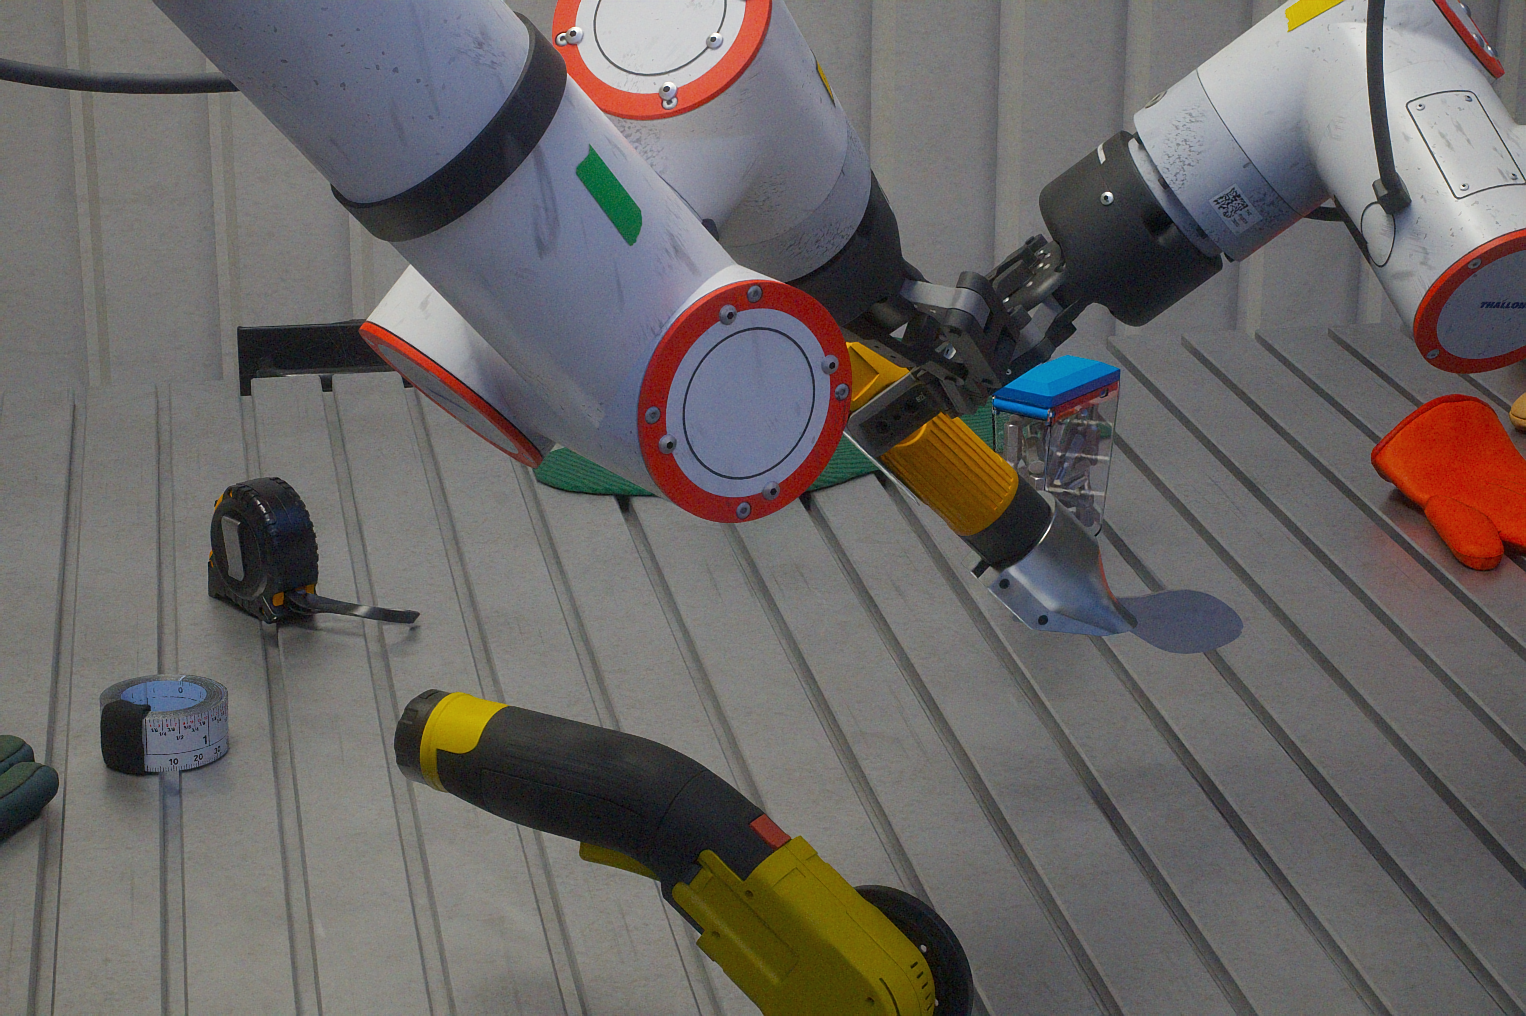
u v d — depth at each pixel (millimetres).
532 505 1967
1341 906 1422
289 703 1639
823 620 1751
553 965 1369
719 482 1028
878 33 2349
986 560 1492
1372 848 1497
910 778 1552
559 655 1702
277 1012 1327
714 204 1132
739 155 1129
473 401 1099
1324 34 1343
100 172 2281
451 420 2089
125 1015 1324
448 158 954
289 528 1728
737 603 1775
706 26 1109
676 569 1826
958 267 2407
